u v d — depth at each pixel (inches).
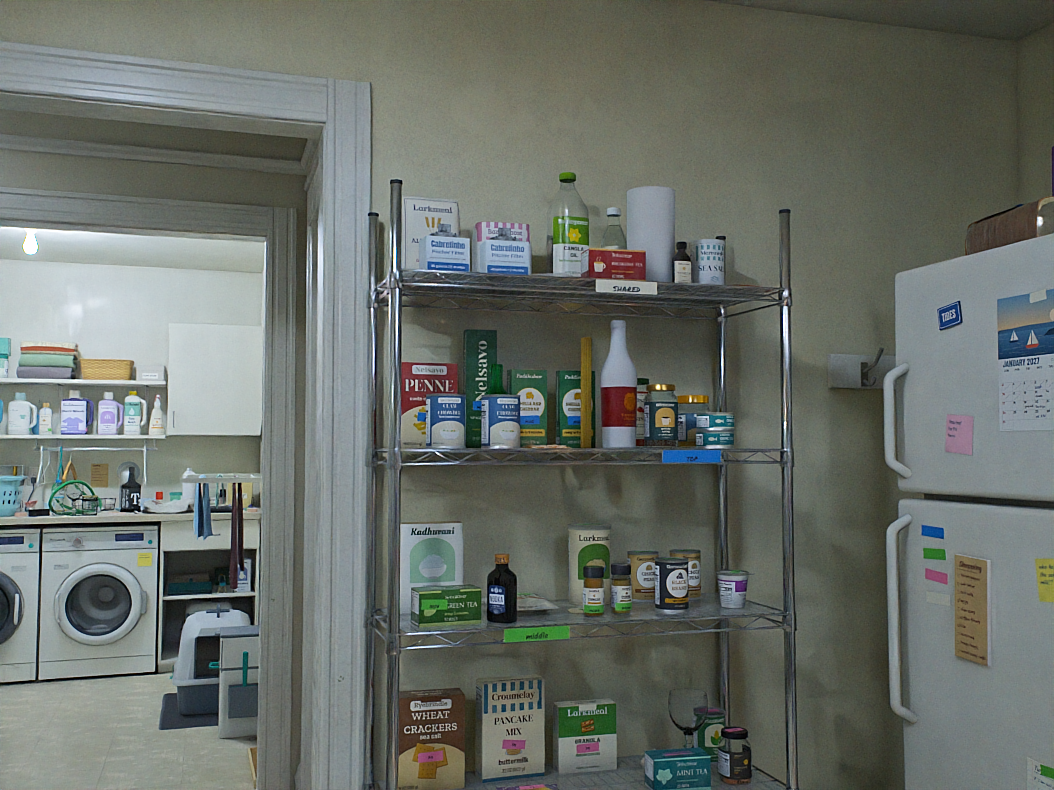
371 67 95.34
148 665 234.13
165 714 199.18
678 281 91.42
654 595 96.15
